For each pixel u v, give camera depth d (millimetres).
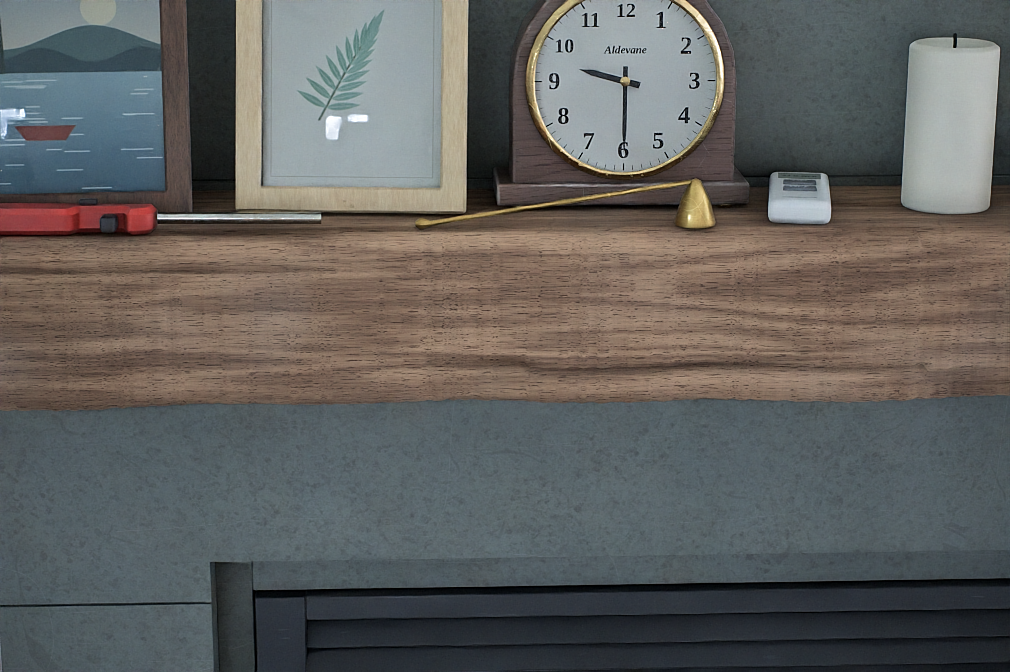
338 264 1586
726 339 1614
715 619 1929
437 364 1614
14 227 1574
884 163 1772
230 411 1803
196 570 1840
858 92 1755
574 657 1926
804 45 1742
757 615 1932
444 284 1593
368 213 1657
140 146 1632
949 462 1847
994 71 1641
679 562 1909
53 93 1622
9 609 1842
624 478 1837
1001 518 1864
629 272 1594
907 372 1629
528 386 1618
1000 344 1628
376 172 1651
